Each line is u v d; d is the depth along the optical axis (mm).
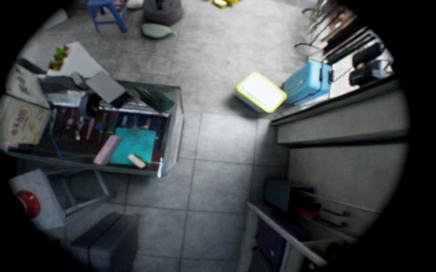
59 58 1214
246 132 1877
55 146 783
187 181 1742
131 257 1317
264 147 1864
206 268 1599
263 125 1906
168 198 1699
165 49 1971
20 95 624
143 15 1967
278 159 1854
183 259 1601
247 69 2008
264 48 2080
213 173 1776
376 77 795
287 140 1673
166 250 1605
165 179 1729
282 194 1447
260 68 2026
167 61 1947
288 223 1320
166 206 1684
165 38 1997
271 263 1258
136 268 1543
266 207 1661
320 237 1168
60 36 1905
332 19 1656
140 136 829
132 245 1360
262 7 2206
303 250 785
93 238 1036
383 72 755
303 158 1613
